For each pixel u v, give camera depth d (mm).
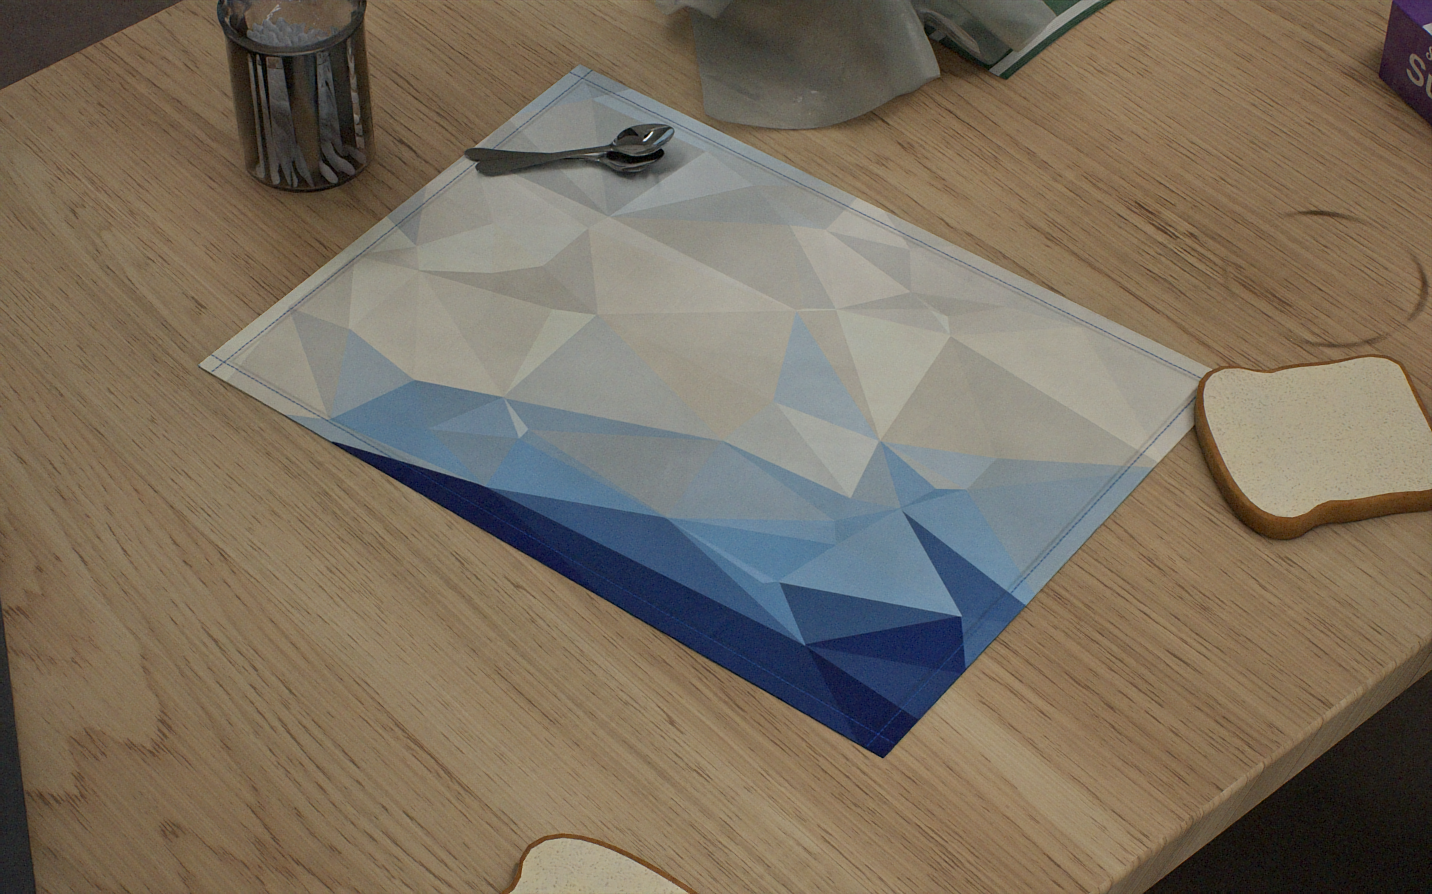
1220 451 1561
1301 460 1557
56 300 1664
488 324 1647
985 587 1516
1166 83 1786
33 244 1696
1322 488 1544
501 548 1538
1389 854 2341
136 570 1529
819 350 1632
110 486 1568
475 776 1439
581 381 1617
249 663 1487
